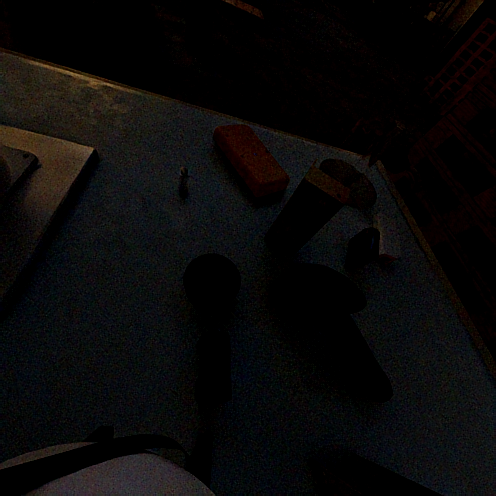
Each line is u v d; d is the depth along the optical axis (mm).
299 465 176
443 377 265
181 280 221
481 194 997
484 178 1300
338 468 182
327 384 216
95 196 237
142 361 177
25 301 172
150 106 345
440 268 380
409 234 402
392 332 275
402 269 344
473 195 1054
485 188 1233
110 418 154
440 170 1169
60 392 153
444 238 1123
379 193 443
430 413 236
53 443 140
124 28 1878
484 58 4462
